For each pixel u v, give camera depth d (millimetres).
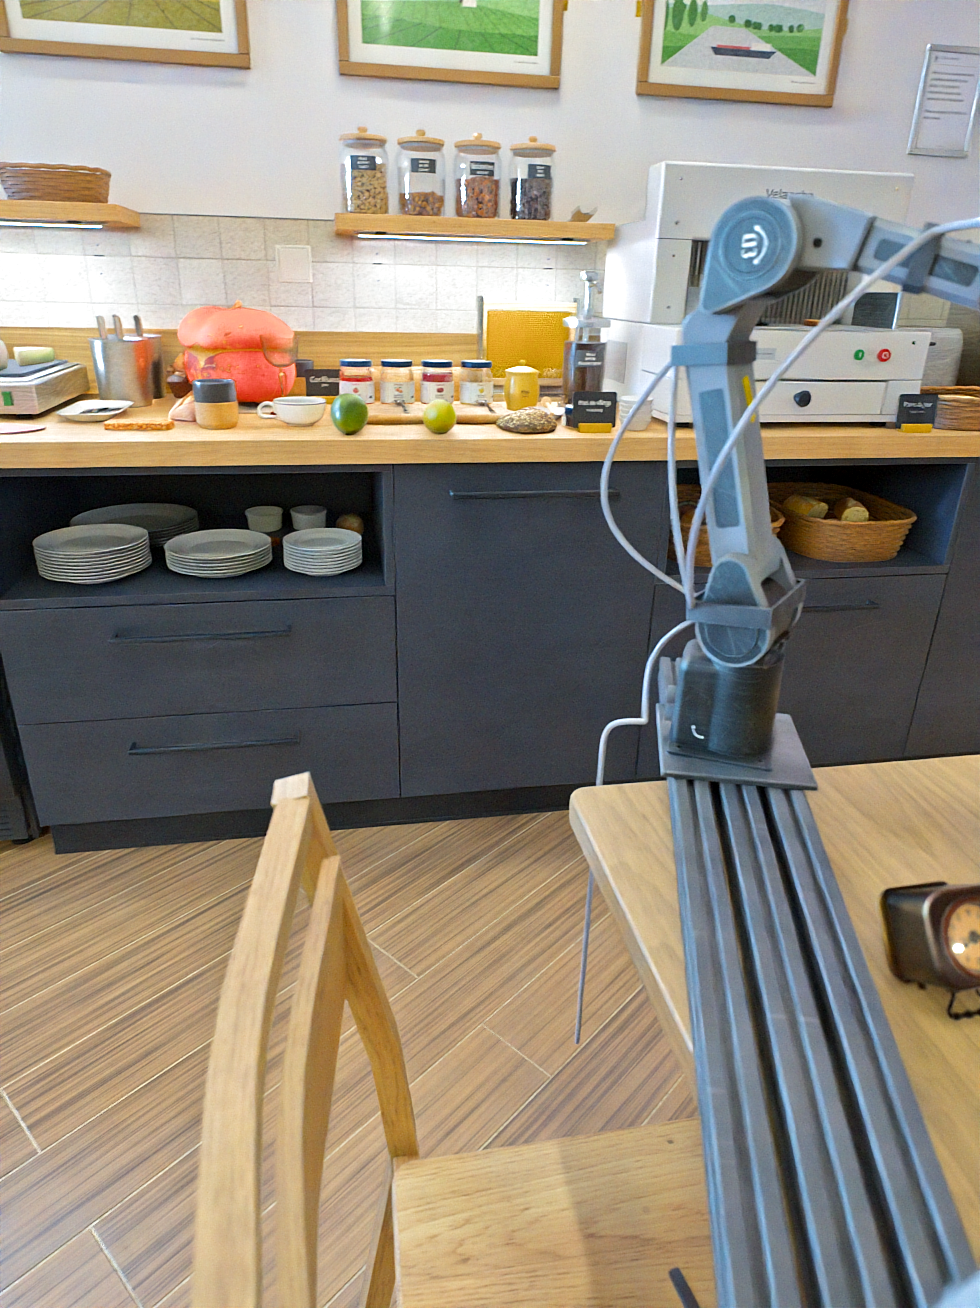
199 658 1659
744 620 668
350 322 2086
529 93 1965
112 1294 1040
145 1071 1333
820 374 1722
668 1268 655
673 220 1704
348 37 1846
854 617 1897
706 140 2073
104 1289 1045
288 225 1979
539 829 1951
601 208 2091
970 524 1855
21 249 1903
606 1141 751
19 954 1556
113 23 1769
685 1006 526
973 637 1979
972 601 1937
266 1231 1113
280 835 547
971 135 2172
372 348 2107
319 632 1682
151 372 1932
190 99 1854
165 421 1572
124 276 1960
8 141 1825
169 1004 1457
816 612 1873
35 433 1505
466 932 1635
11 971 1517
